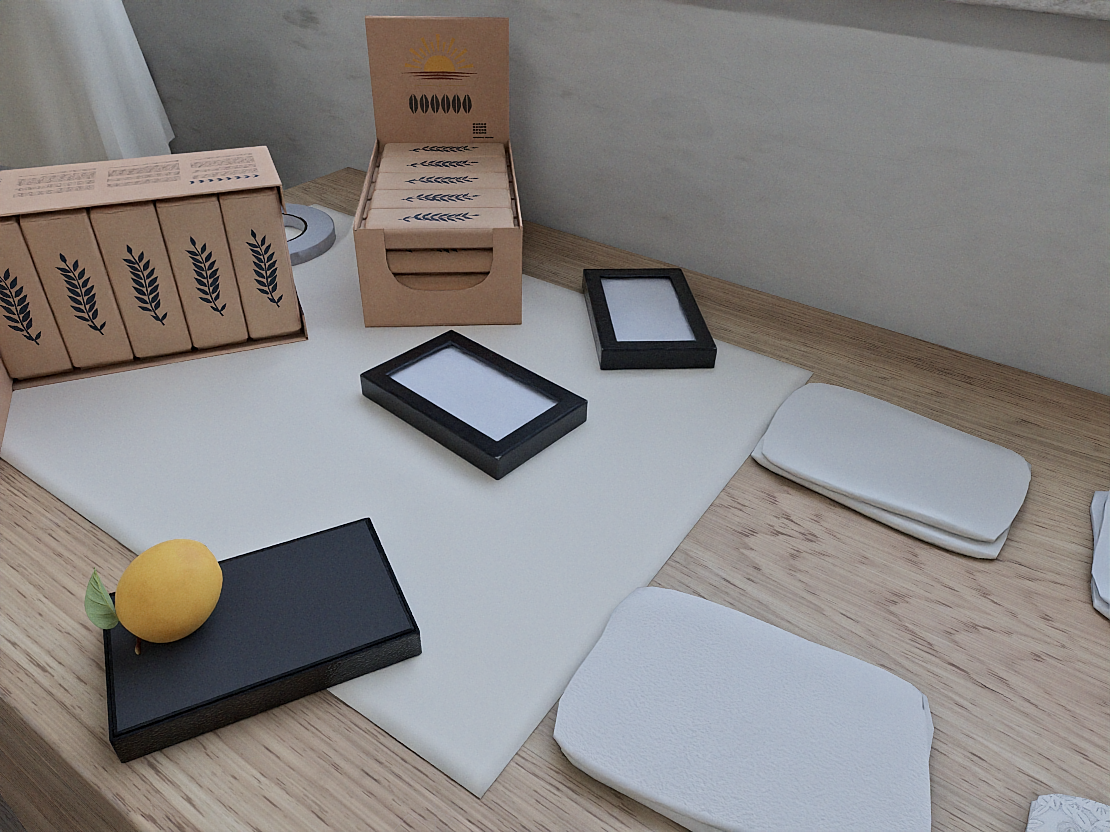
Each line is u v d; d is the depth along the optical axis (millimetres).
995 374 640
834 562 470
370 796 351
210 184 570
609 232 825
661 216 782
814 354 657
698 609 424
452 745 370
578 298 722
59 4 750
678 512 500
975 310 659
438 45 740
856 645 423
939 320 679
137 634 371
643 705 377
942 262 655
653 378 620
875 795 345
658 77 717
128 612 367
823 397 587
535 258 787
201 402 579
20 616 423
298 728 376
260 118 1049
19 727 497
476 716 383
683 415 583
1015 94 573
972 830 346
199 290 597
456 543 474
